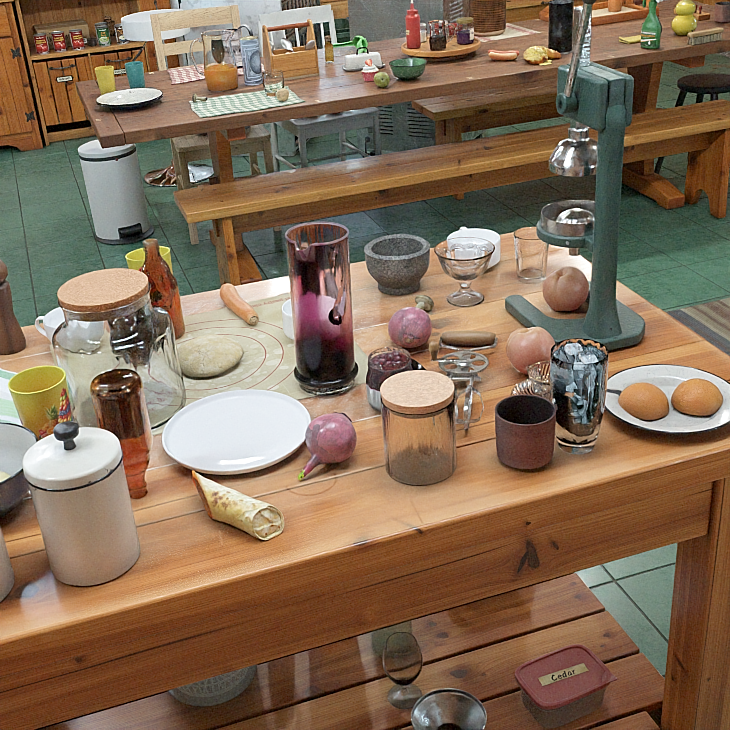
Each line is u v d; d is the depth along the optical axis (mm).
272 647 1403
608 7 4991
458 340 1747
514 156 4147
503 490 1384
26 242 4954
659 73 4702
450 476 1421
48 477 1193
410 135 5711
